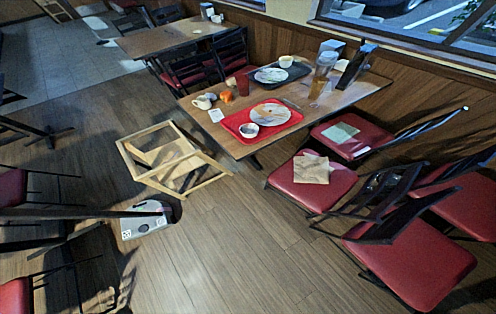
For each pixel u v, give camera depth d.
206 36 1.657
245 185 1.455
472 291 0.960
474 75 0.787
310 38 1.292
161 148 1.145
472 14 0.726
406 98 1.078
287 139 1.696
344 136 1.100
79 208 1.475
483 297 0.942
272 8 1.366
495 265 1.014
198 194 1.447
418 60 0.899
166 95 2.317
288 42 1.472
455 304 0.937
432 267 0.691
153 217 1.219
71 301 1.103
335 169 0.978
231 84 1.092
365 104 1.324
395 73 1.030
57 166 1.770
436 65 0.860
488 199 0.815
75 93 2.562
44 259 1.264
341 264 1.084
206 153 1.689
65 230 1.334
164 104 2.206
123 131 1.984
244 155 0.803
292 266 1.102
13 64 3.409
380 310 0.950
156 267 1.169
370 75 1.061
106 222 1.382
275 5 1.328
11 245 0.999
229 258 1.159
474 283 0.978
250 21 1.641
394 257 0.721
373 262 0.721
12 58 3.597
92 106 2.328
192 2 2.181
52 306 1.097
